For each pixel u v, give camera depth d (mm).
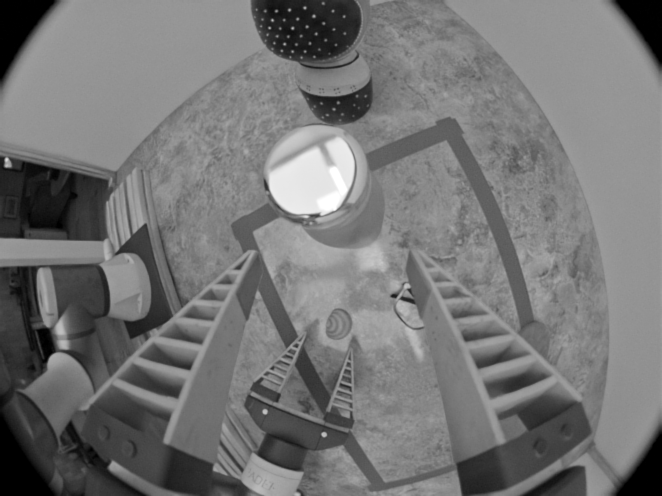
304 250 336
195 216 373
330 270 330
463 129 296
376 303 318
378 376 316
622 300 192
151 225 376
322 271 332
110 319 1620
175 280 381
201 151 374
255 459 180
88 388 159
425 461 297
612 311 221
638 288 149
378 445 314
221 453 326
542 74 213
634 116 82
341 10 124
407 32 307
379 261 318
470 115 293
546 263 271
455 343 61
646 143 80
